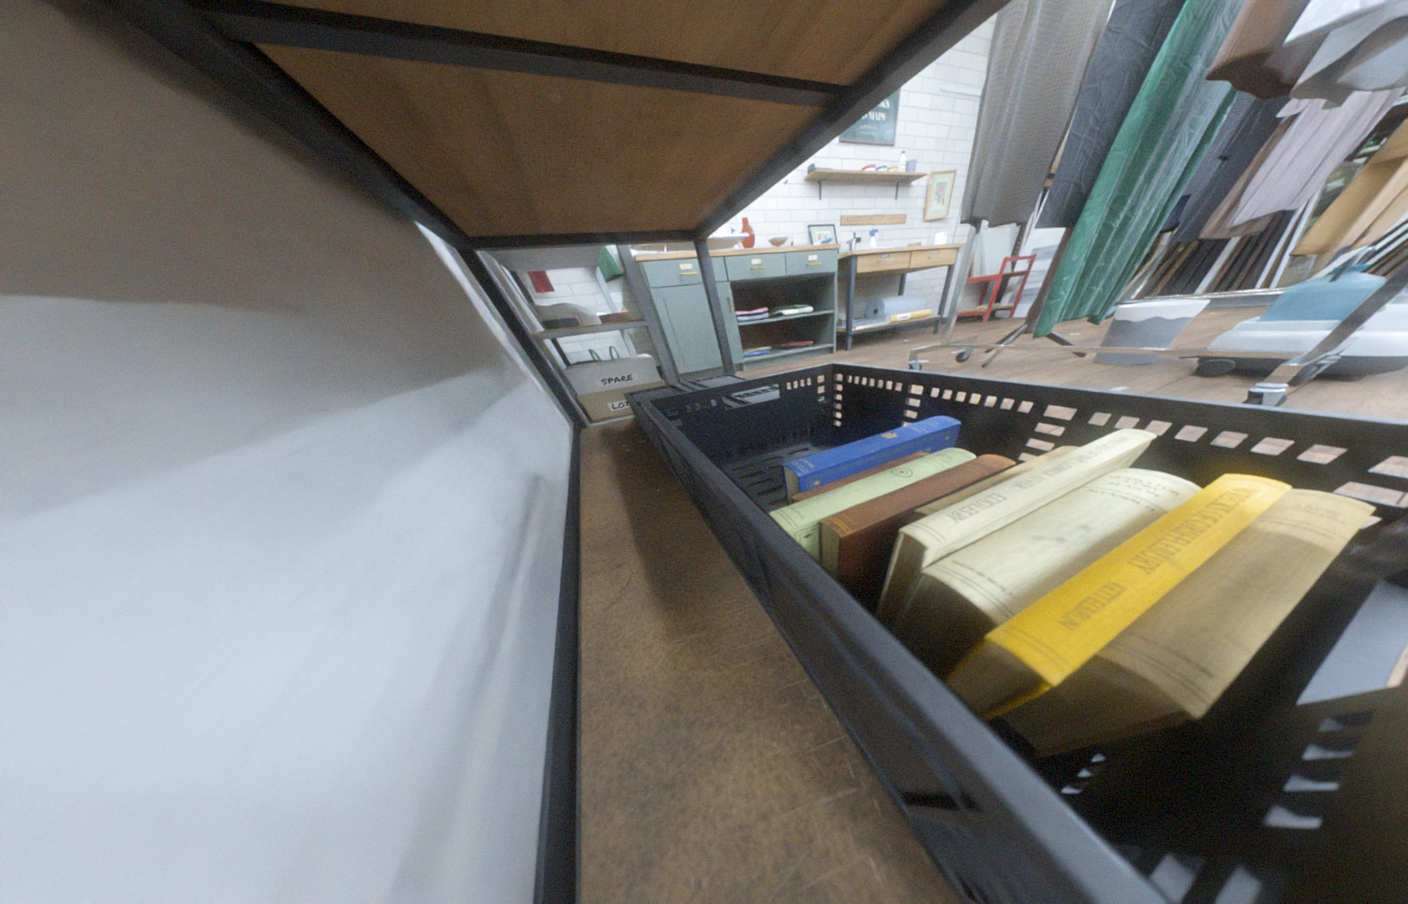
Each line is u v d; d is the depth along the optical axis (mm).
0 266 117
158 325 152
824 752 195
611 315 961
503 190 454
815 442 618
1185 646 113
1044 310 1023
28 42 160
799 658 226
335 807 128
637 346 2378
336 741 138
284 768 120
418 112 289
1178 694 102
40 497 101
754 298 2508
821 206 2362
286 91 242
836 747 196
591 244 716
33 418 107
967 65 2237
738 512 167
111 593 104
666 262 1684
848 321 2433
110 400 125
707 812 177
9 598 89
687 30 242
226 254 204
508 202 494
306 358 221
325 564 168
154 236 170
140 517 118
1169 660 110
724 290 1889
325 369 232
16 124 140
